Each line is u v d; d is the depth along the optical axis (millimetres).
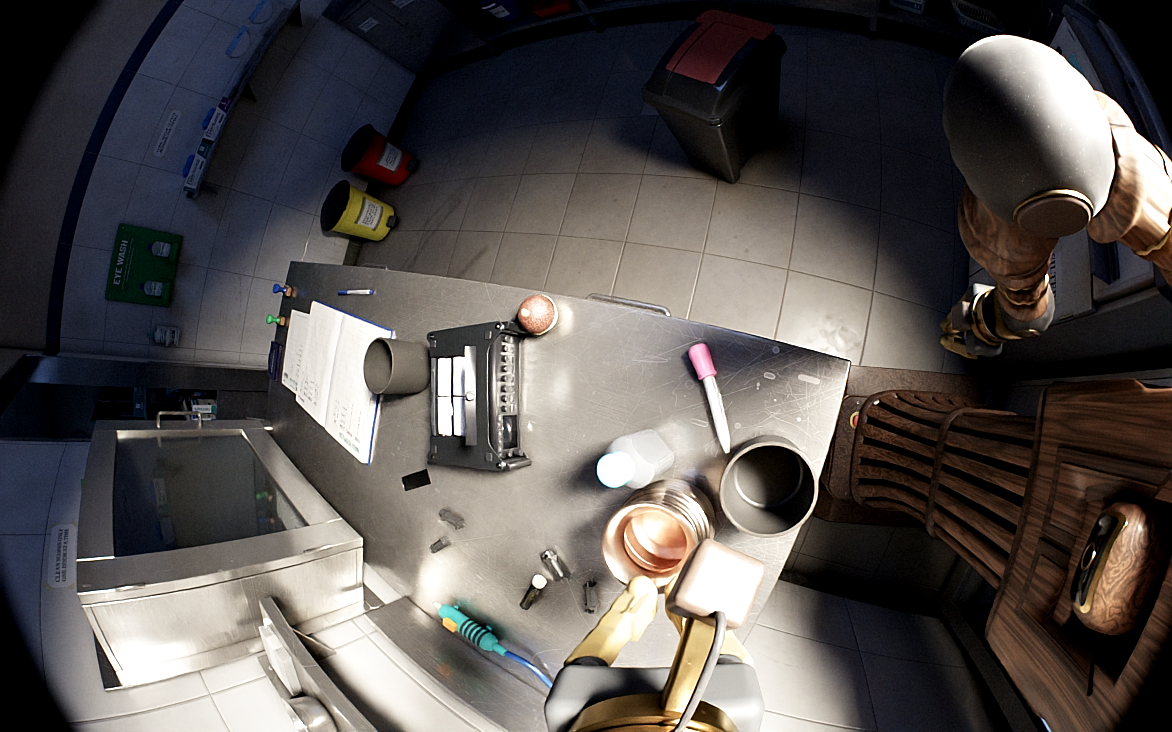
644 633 404
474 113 1802
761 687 538
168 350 1179
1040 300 172
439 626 547
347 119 1728
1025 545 212
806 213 1105
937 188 881
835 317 1068
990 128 68
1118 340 240
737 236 1209
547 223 1536
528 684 474
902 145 928
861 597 913
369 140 1627
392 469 602
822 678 554
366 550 647
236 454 724
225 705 202
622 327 434
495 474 503
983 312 286
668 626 392
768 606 849
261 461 614
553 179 1536
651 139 1350
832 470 889
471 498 521
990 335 283
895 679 512
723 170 1136
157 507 497
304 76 1335
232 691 230
